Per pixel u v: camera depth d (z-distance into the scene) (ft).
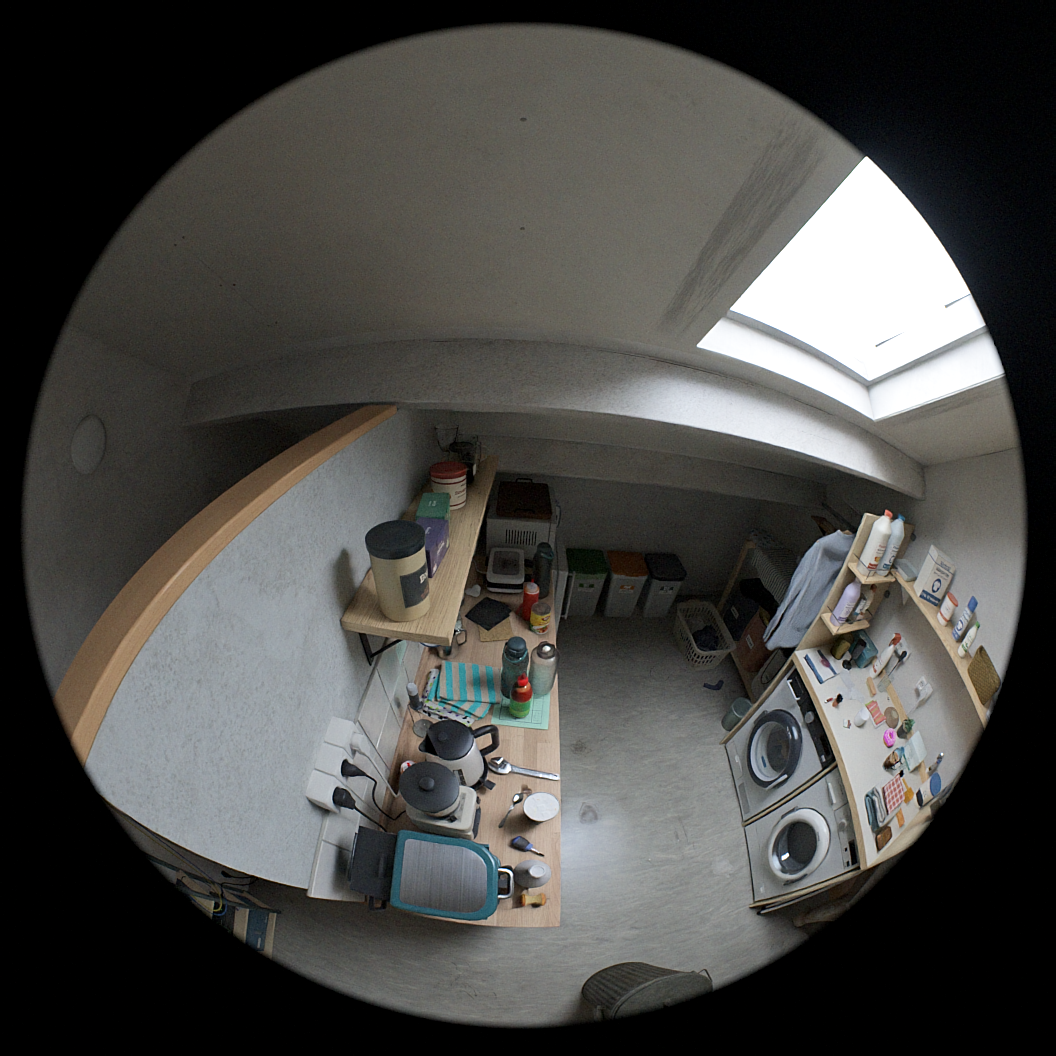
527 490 6.650
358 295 1.855
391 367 2.595
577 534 9.042
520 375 2.601
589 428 4.793
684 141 0.547
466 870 1.140
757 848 2.866
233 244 0.916
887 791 1.096
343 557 1.990
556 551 6.625
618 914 2.514
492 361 2.603
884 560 2.860
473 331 2.499
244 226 0.820
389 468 2.672
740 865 2.822
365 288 1.787
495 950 1.880
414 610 1.974
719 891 2.436
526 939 2.140
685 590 9.831
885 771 1.559
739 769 4.600
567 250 1.483
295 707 1.336
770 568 6.064
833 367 2.315
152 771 0.301
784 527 7.240
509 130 0.650
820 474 4.998
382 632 1.937
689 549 9.169
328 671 1.741
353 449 2.007
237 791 0.698
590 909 2.689
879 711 2.482
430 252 1.509
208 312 1.462
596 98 0.418
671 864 3.301
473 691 3.512
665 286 1.653
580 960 1.630
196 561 0.755
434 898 0.932
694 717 6.205
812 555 3.500
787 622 4.028
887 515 2.603
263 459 4.585
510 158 0.828
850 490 4.818
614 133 0.610
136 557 1.963
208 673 0.774
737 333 2.304
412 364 2.597
